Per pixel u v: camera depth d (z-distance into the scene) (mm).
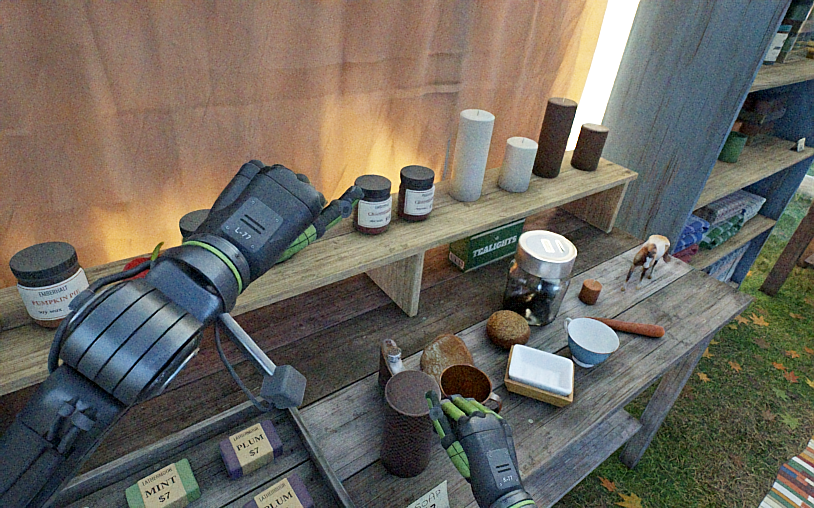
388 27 1010
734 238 2009
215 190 958
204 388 830
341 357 919
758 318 2355
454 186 1091
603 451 1389
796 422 1813
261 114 928
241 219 373
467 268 1191
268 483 686
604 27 1497
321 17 902
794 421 1816
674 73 1336
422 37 1057
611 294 1171
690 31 1277
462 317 1050
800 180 2082
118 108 782
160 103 809
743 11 1170
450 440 559
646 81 1405
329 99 1010
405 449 681
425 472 731
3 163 726
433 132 1229
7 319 663
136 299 291
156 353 283
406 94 1109
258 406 326
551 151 1216
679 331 1071
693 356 1304
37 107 720
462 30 1113
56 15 674
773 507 1511
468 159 1040
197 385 834
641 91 1425
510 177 1146
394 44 1040
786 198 2141
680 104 1345
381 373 819
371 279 1139
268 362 343
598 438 1426
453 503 694
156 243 929
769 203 2199
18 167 734
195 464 701
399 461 700
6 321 660
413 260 960
